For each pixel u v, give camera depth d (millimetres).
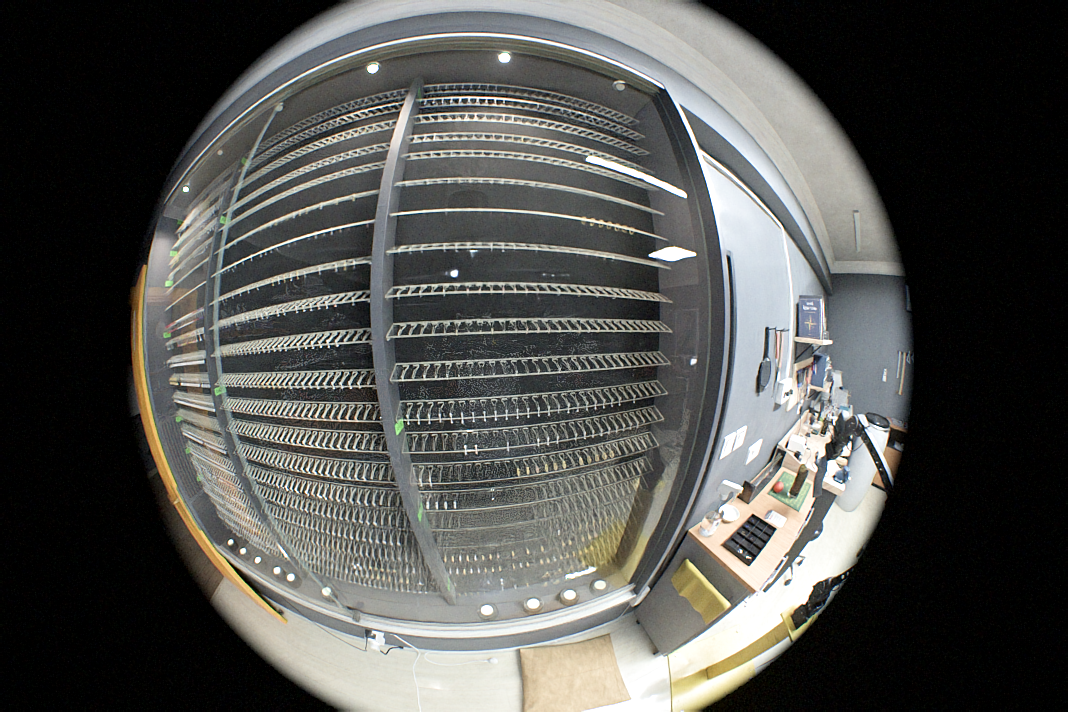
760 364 547
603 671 319
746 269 474
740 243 458
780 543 263
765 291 517
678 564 539
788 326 610
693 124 317
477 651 519
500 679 353
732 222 443
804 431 767
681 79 252
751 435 600
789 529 284
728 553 372
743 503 553
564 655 465
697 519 593
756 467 689
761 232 492
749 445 609
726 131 306
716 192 419
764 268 507
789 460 599
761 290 508
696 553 479
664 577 580
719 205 425
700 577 384
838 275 852
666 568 591
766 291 519
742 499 571
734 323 447
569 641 592
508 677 368
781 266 554
